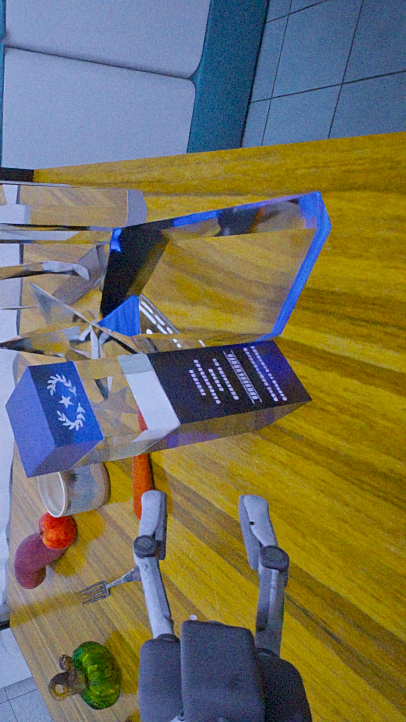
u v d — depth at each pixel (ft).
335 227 1.183
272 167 1.327
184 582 1.851
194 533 1.771
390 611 1.153
